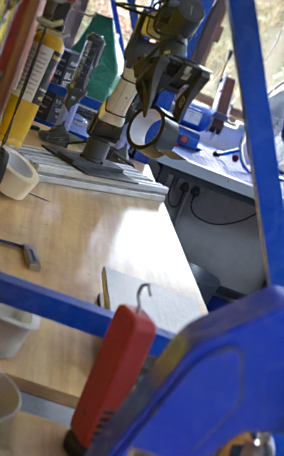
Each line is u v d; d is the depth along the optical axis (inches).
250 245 185.05
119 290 54.13
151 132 114.60
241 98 38.44
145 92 68.52
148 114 69.04
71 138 109.08
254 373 27.43
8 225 66.09
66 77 115.23
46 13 77.73
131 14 111.34
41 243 65.10
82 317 40.22
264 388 27.60
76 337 50.76
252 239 184.71
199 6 68.33
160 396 27.44
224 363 27.07
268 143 38.55
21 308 39.90
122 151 105.82
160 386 27.49
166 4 71.52
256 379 27.49
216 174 146.14
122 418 28.66
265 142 38.53
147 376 28.97
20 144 73.88
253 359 27.30
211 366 27.07
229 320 27.62
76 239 69.71
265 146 38.58
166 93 113.32
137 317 36.38
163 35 68.92
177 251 78.75
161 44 69.16
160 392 27.43
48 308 39.99
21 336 43.78
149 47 80.77
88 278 61.72
